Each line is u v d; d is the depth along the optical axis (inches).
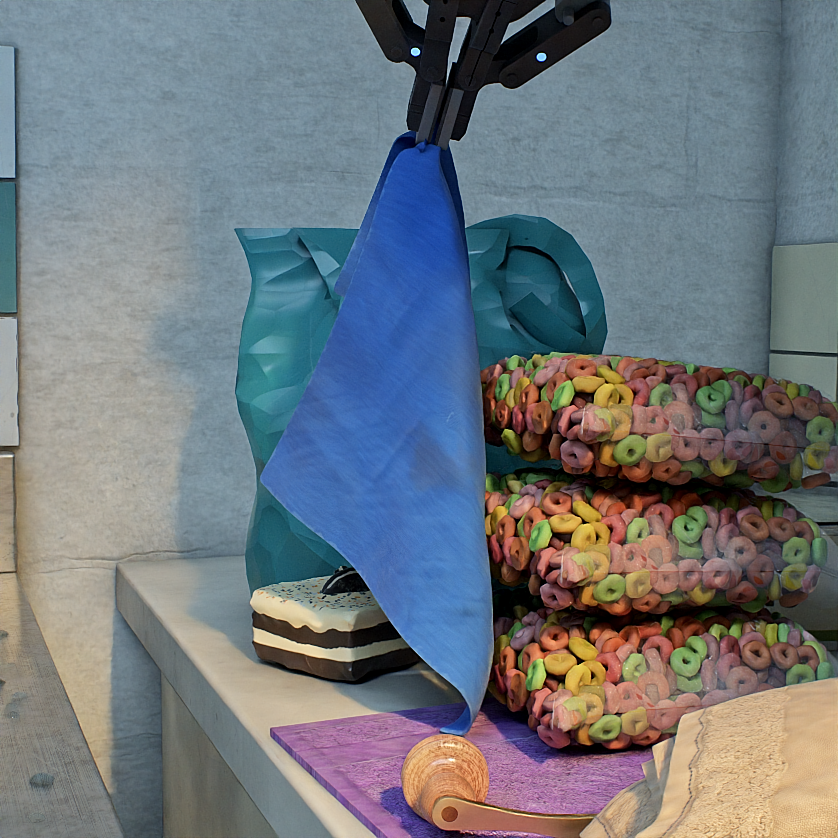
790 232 47.21
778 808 13.58
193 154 40.00
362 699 26.18
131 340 39.77
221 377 40.88
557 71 44.28
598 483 24.29
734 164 47.15
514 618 25.29
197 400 40.66
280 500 25.78
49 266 38.71
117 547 40.11
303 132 41.21
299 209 41.37
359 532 24.82
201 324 40.51
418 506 23.80
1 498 37.89
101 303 39.35
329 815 20.17
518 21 43.60
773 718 16.09
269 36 40.57
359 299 25.24
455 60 42.89
